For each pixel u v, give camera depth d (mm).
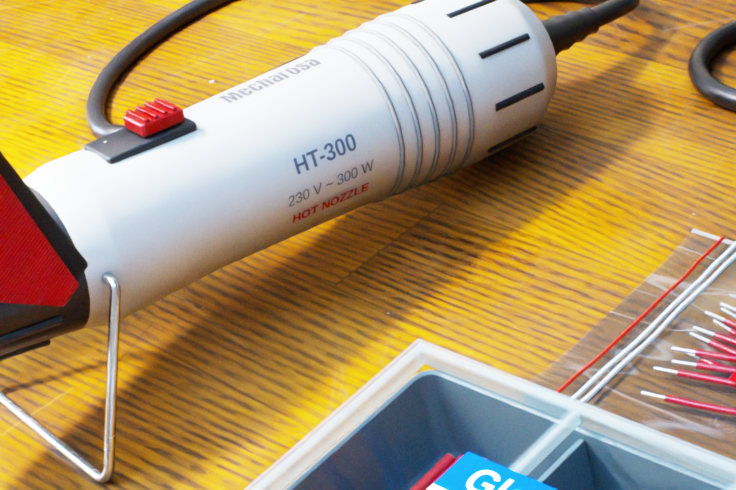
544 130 499
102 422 438
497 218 470
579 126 497
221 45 588
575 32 502
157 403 440
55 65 606
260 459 413
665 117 490
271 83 444
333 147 440
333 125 441
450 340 433
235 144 429
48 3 650
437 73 456
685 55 515
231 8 609
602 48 529
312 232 485
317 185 440
